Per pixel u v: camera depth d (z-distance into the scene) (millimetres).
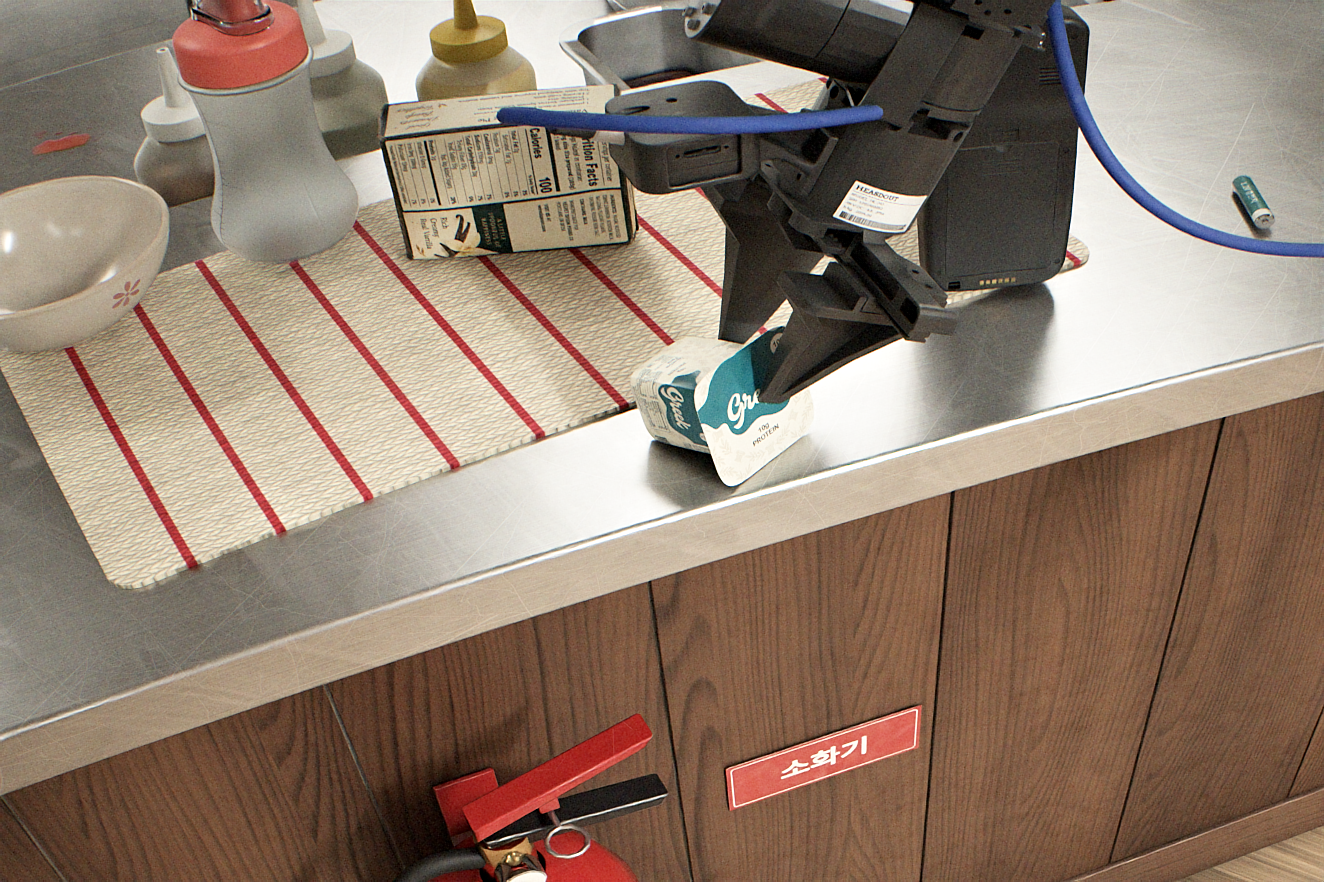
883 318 665
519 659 1079
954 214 777
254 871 1144
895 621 1215
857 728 1308
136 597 707
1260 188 888
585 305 812
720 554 766
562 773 1028
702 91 617
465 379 781
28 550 723
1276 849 1832
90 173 1148
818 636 1192
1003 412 774
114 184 790
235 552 721
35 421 768
